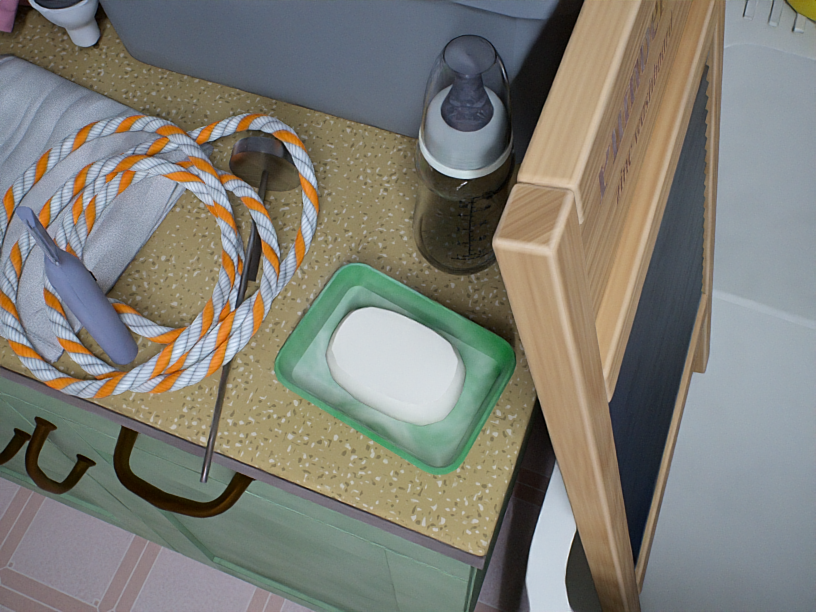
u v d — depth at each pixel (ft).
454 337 1.623
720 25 1.669
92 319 1.469
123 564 4.310
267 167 1.732
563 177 0.878
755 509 2.584
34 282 1.705
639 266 1.292
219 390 1.583
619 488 1.482
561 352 0.996
